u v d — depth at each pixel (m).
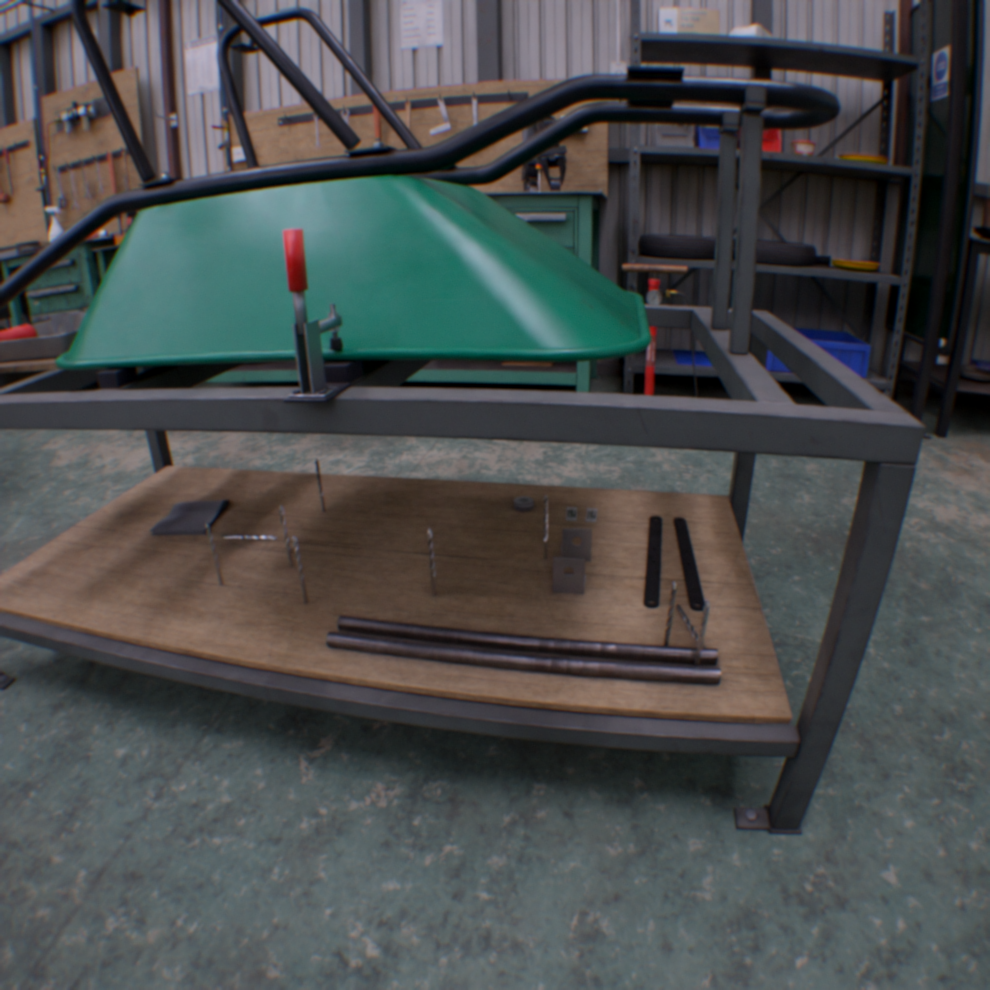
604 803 0.829
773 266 2.332
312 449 2.167
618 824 0.794
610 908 0.678
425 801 0.836
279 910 0.664
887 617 1.194
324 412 0.611
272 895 0.683
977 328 2.678
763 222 2.697
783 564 1.408
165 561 1.082
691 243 2.360
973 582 1.292
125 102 2.766
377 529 1.197
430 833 0.785
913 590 1.279
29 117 2.971
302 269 0.545
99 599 0.960
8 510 1.738
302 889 0.695
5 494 1.861
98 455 2.193
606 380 2.977
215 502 1.285
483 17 2.417
